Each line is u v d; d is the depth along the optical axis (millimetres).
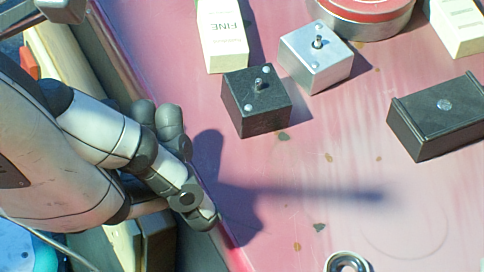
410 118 819
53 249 1397
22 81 626
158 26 895
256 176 813
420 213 804
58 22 541
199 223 734
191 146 781
